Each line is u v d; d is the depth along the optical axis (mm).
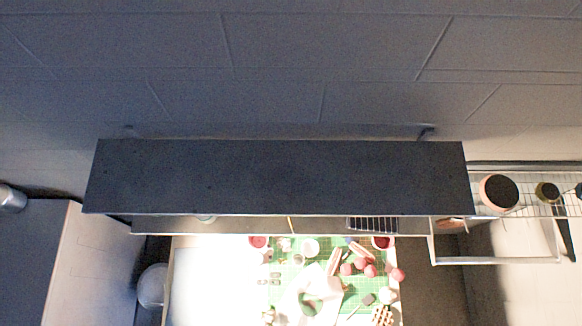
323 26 623
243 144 1029
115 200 962
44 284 1396
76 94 836
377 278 1721
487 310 2218
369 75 760
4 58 706
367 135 1043
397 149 1025
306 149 1024
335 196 969
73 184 1523
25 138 1075
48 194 1680
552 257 1520
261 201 963
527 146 1109
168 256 2588
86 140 1087
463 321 2424
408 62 717
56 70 746
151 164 1003
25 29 628
